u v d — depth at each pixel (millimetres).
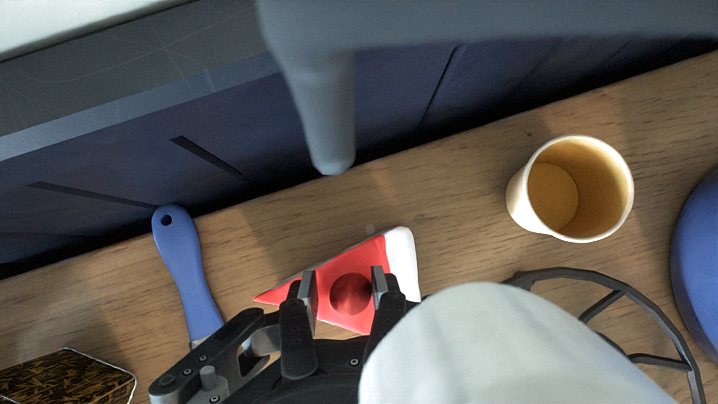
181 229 286
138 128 136
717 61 304
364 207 299
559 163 289
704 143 298
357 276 215
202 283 285
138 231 346
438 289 292
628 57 295
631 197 242
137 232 349
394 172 301
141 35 125
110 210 259
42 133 125
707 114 300
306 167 313
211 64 124
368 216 298
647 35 257
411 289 263
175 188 257
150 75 124
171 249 284
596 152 255
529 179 293
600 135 300
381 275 206
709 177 286
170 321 294
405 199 299
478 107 300
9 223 222
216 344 152
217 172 252
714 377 281
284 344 140
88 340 294
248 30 124
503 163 300
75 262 300
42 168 155
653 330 285
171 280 297
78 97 124
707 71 303
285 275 296
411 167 301
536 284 291
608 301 269
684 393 281
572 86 335
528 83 278
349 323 226
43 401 225
